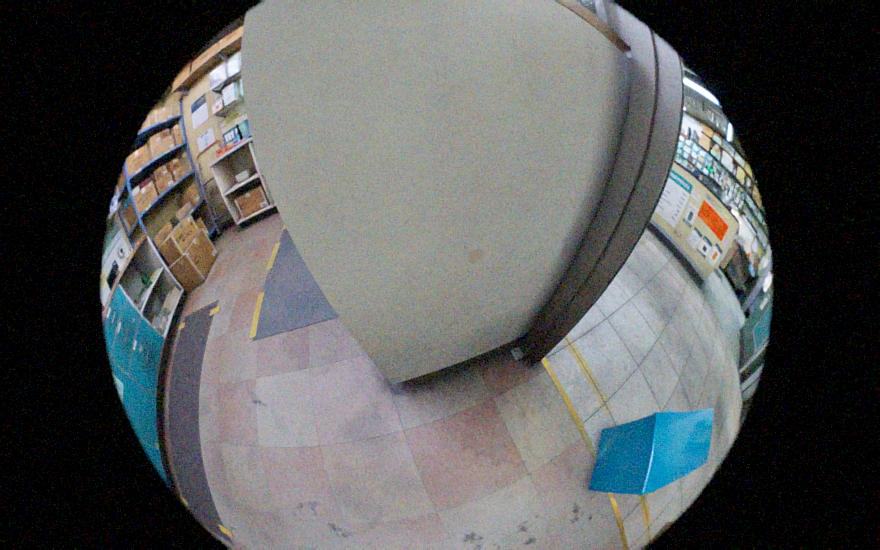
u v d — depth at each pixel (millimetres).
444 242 244
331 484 386
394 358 432
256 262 1100
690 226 859
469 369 674
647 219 215
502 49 88
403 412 578
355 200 168
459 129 148
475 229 245
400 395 616
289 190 134
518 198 229
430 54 88
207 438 323
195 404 406
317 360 686
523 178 208
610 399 528
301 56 55
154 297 569
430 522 324
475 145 164
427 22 61
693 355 507
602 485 271
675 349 578
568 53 83
